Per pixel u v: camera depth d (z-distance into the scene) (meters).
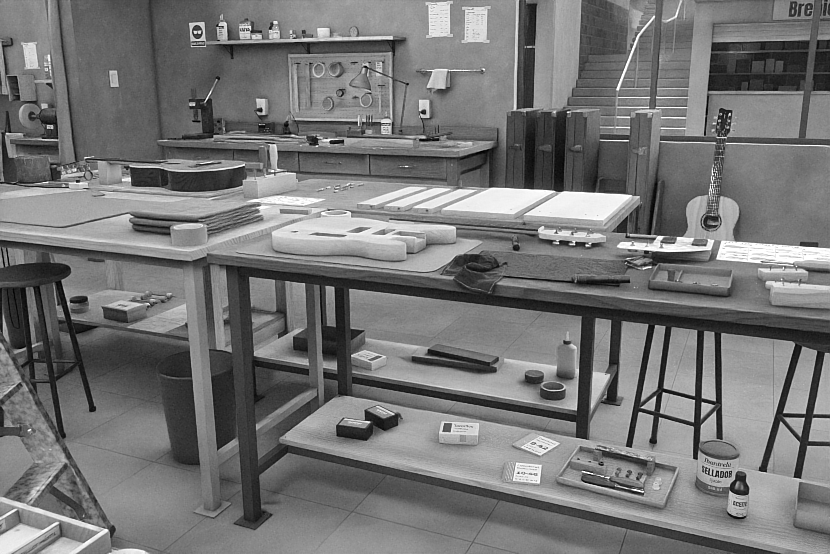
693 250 1.937
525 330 4.059
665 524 1.989
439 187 3.278
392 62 5.107
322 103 5.335
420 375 2.970
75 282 5.086
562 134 4.504
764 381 3.364
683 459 2.308
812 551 1.861
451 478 2.230
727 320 1.573
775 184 4.334
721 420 2.619
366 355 3.087
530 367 3.041
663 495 2.102
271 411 3.106
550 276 1.809
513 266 1.907
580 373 2.565
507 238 2.251
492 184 5.029
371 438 2.459
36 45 6.396
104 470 2.651
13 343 3.851
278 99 5.550
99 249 2.266
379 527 2.303
